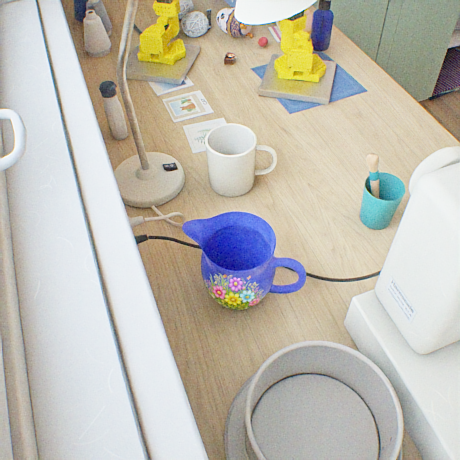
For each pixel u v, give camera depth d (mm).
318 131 918
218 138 798
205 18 1141
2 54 672
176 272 714
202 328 654
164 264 724
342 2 1540
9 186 496
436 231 432
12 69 645
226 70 1061
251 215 627
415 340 522
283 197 808
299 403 571
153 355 383
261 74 1047
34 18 742
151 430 345
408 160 862
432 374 527
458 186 424
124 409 345
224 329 652
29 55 667
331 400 572
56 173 507
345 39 1143
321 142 897
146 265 724
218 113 960
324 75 1013
